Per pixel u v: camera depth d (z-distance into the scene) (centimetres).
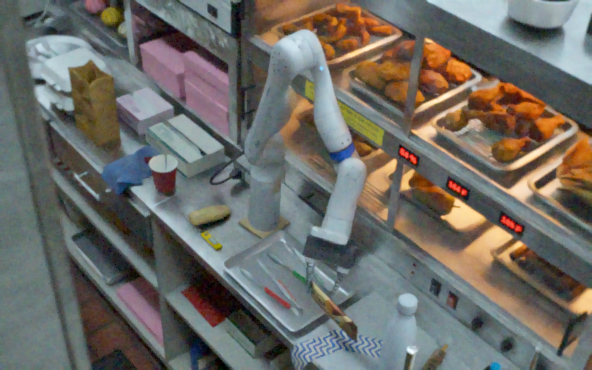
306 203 230.6
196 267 274.3
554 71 150.9
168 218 240.6
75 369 46.4
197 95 267.0
